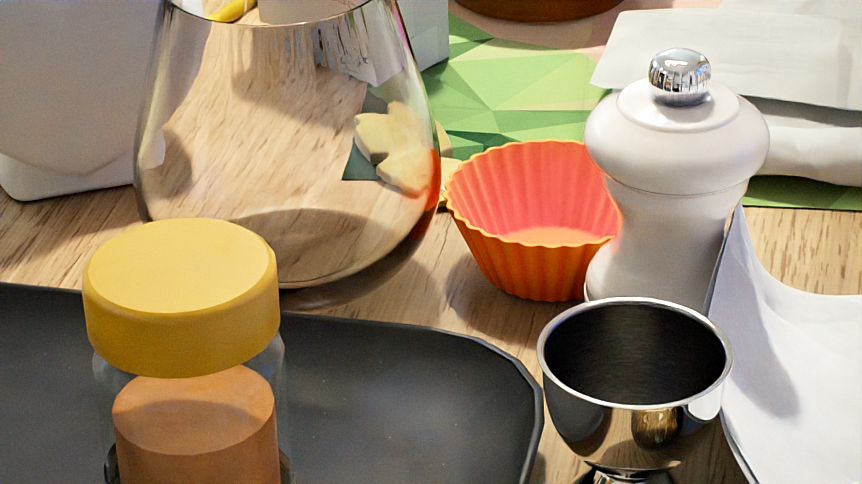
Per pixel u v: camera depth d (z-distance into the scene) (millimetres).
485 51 759
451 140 696
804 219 644
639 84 541
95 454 532
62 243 641
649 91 535
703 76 523
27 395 556
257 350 417
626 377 513
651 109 527
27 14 627
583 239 633
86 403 552
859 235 635
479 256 604
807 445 521
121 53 644
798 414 534
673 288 545
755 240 633
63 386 560
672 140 519
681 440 474
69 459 530
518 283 598
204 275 416
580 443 479
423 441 534
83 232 647
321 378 559
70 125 652
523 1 772
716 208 530
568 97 723
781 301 585
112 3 635
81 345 574
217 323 406
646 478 497
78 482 521
